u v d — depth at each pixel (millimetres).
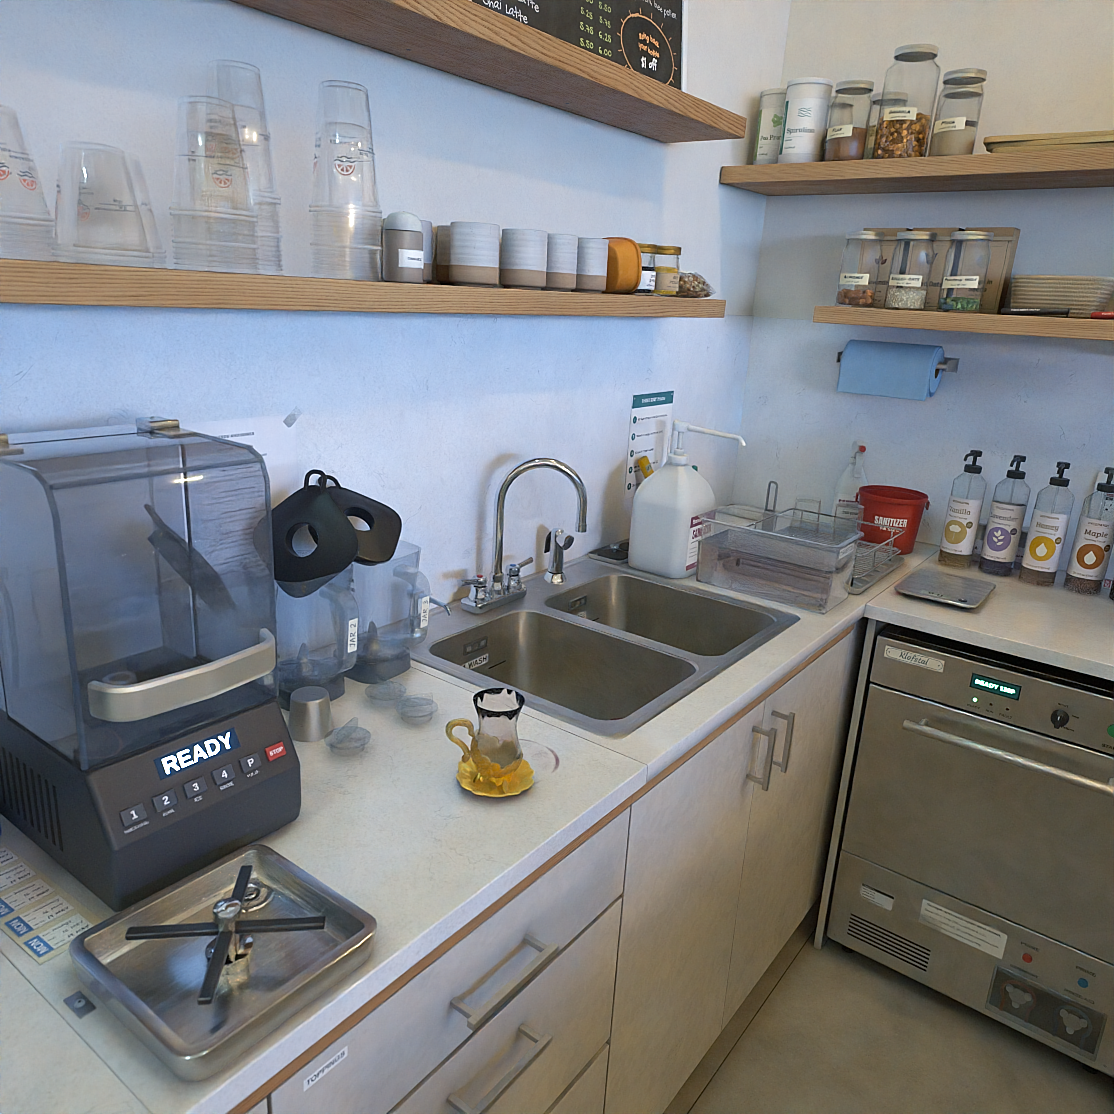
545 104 1664
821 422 2502
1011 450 2224
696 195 2179
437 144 1481
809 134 2127
